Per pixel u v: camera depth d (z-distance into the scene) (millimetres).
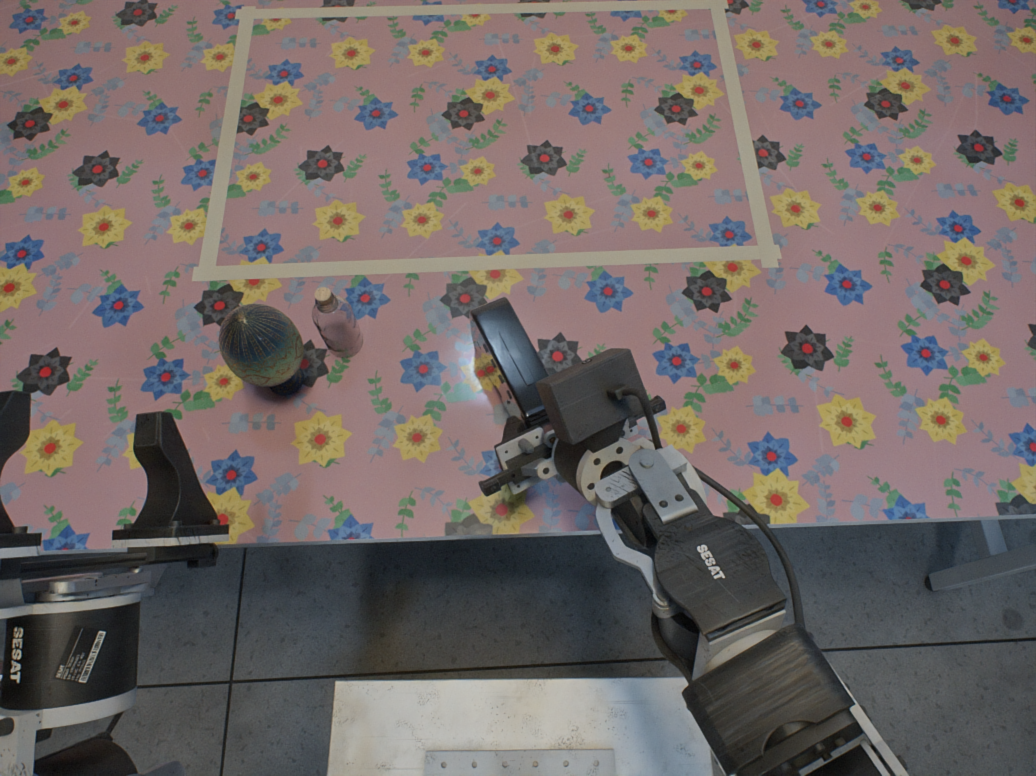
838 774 347
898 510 684
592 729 831
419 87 901
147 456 400
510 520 677
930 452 709
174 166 847
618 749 823
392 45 931
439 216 821
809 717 358
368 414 720
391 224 815
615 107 890
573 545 1387
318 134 869
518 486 598
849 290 785
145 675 1286
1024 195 840
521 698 844
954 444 712
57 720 316
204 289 778
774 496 689
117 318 763
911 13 963
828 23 954
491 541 1389
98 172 842
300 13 954
